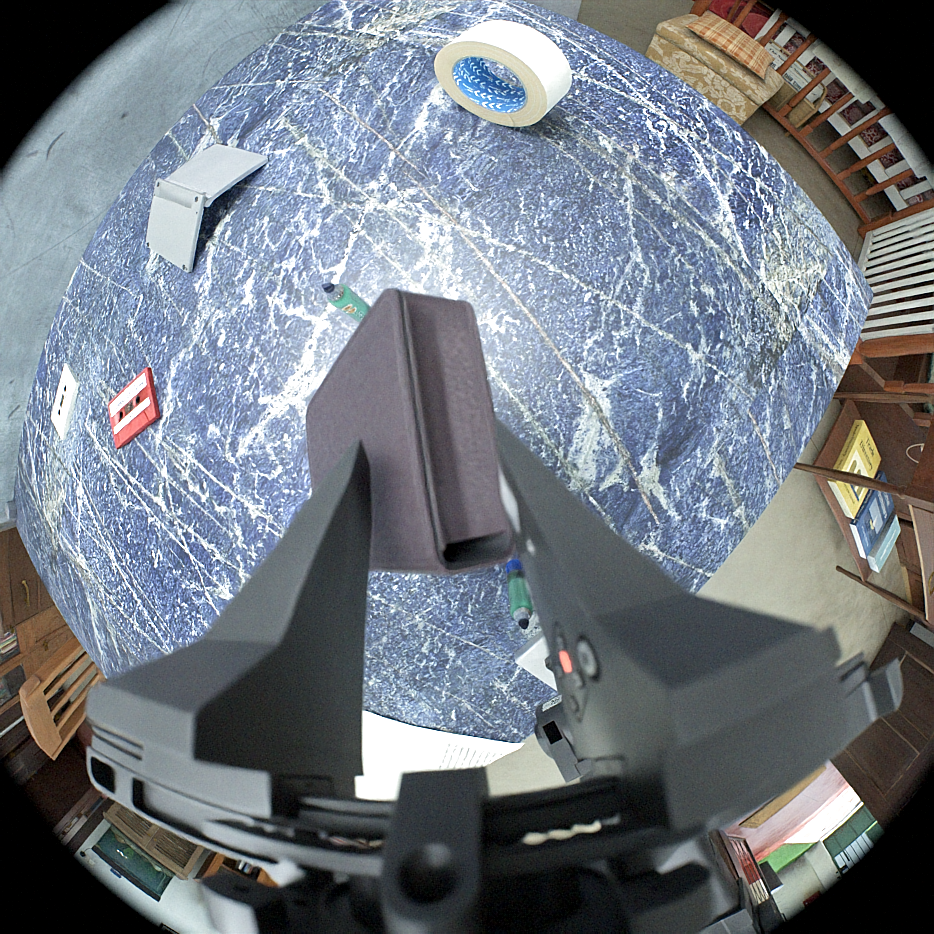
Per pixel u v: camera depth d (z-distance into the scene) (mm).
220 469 352
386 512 99
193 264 322
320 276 321
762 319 303
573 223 303
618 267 307
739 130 262
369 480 99
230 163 284
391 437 94
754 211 283
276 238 316
